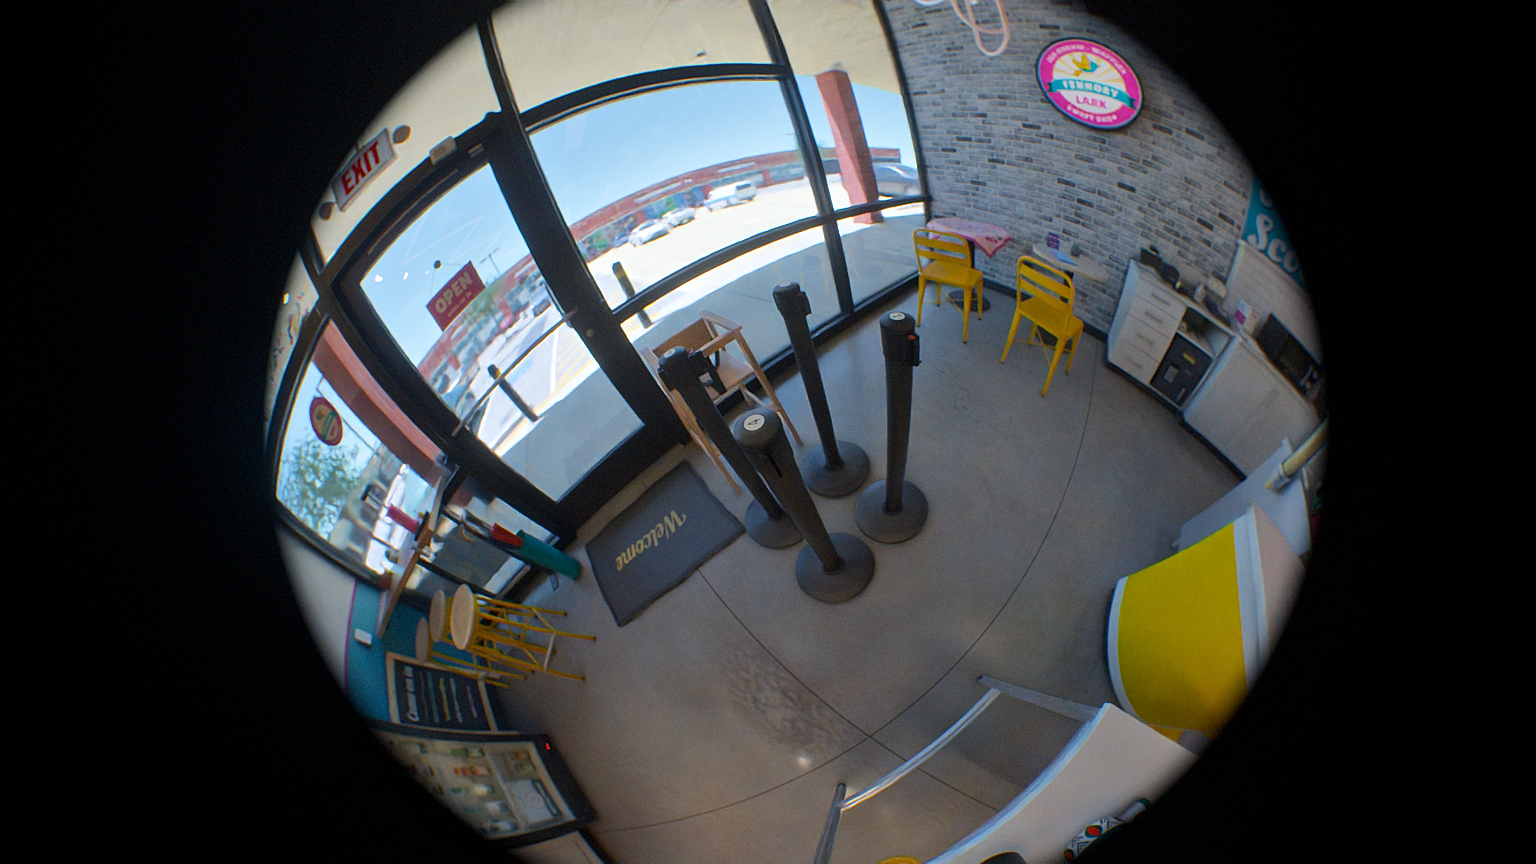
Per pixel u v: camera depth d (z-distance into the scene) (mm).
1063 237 1296
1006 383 1550
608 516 1561
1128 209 627
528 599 1196
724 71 557
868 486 1370
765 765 550
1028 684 542
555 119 358
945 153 1486
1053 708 215
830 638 952
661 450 1744
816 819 304
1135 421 1049
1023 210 1419
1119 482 907
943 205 1989
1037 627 700
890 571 1088
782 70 663
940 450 1394
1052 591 772
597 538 1455
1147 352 942
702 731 684
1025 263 1769
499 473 1002
